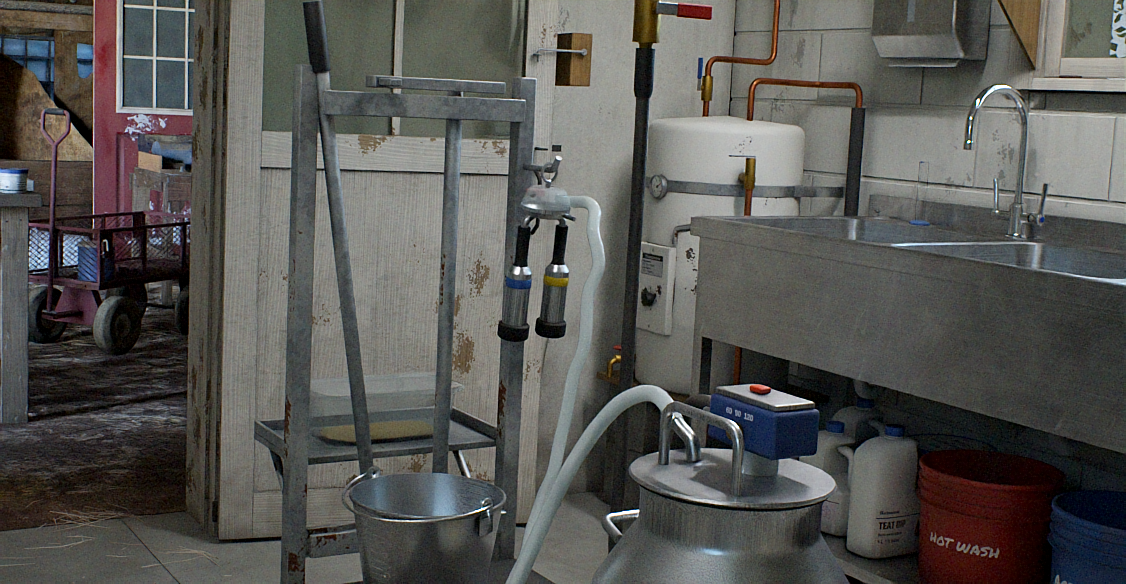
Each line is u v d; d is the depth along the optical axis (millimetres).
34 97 8367
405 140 3584
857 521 3081
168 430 4714
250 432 3549
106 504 3855
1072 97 3221
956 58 3416
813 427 1442
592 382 4175
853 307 2989
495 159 3669
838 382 3916
